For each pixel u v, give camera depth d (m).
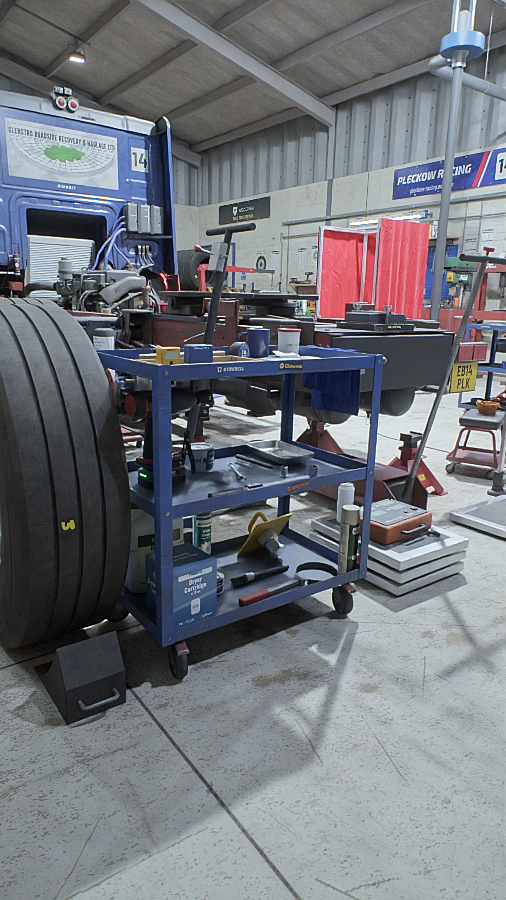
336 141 10.757
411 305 5.871
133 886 1.088
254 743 1.447
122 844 1.171
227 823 1.224
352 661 1.787
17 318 1.565
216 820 1.230
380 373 1.868
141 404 1.671
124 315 3.911
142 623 1.704
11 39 11.077
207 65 10.453
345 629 1.961
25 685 1.638
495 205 8.426
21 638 1.574
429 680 1.707
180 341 3.589
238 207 13.320
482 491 3.458
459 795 1.309
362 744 1.453
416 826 1.229
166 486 1.500
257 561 2.139
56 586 1.487
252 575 1.976
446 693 1.652
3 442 1.374
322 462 2.108
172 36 9.831
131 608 1.758
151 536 1.857
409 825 1.230
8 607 1.532
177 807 1.259
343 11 8.223
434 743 1.462
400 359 2.822
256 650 1.831
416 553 2.204
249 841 1.184
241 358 1.692
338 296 6.466
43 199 5.818
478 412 3.824
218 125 12.819
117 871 1.116
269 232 12.565
